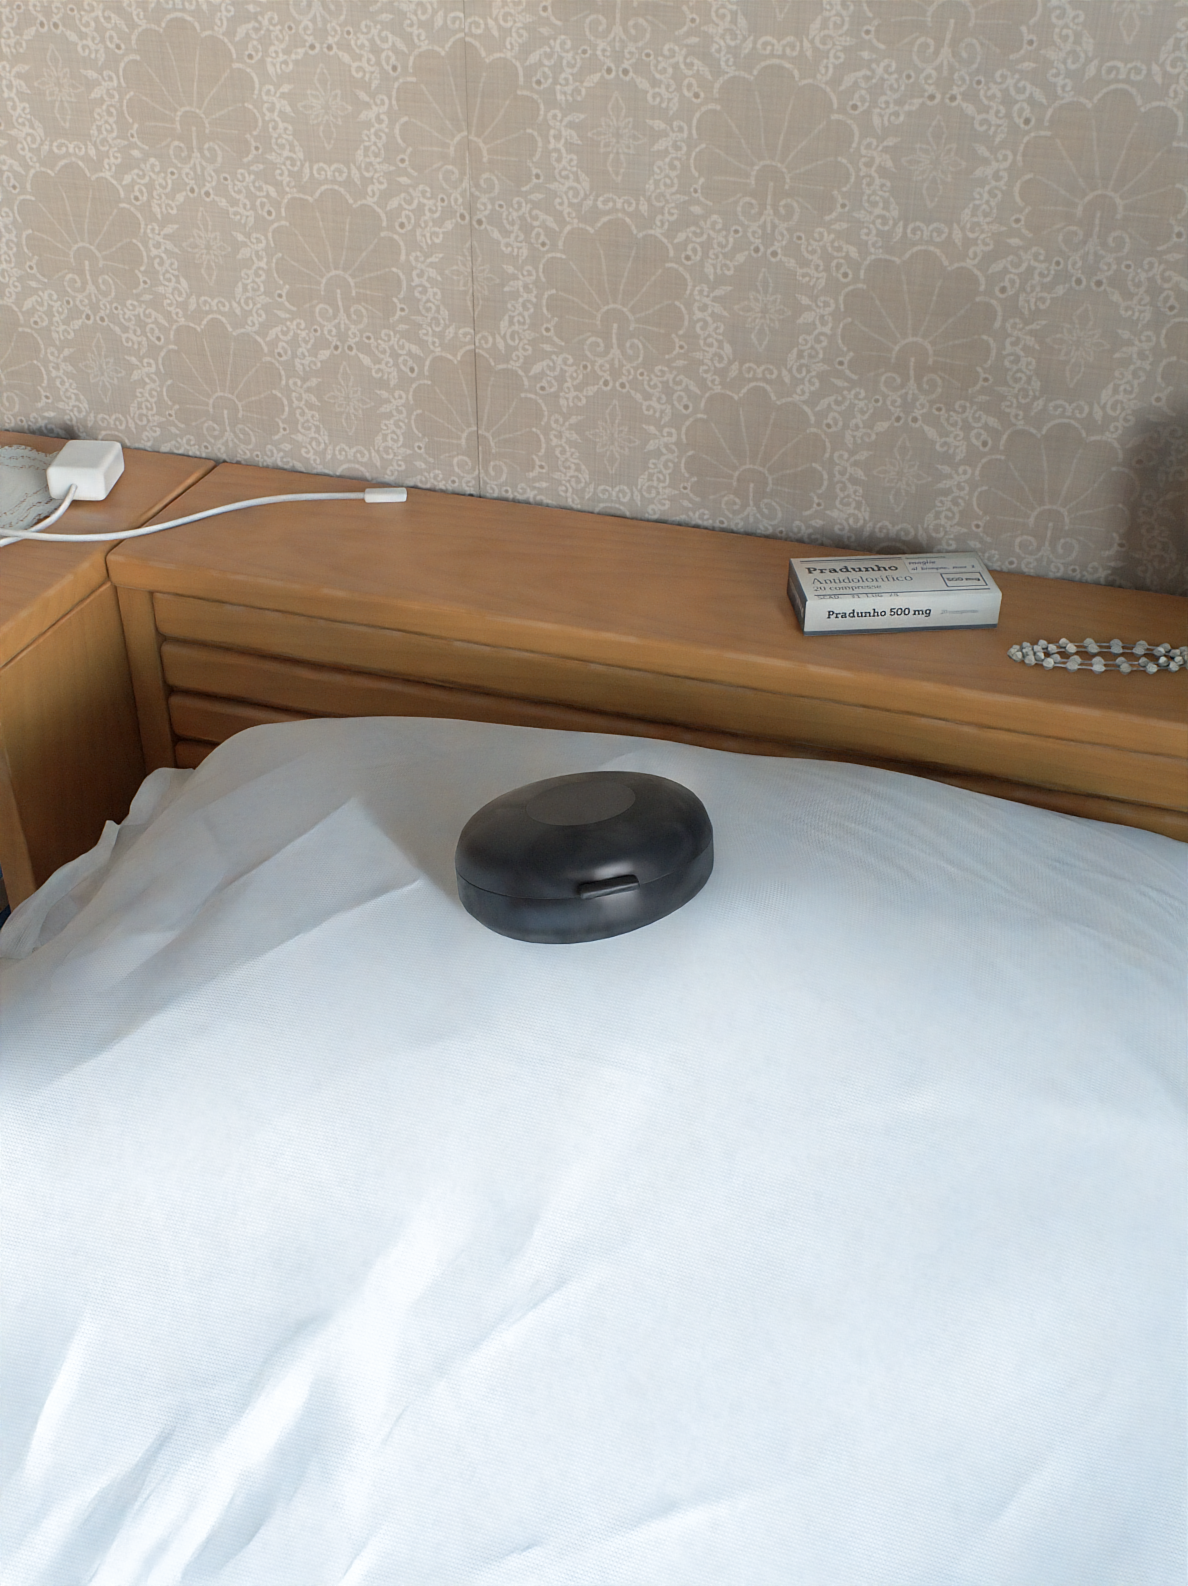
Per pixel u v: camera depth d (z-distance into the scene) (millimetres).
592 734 831
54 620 1021
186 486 1139
